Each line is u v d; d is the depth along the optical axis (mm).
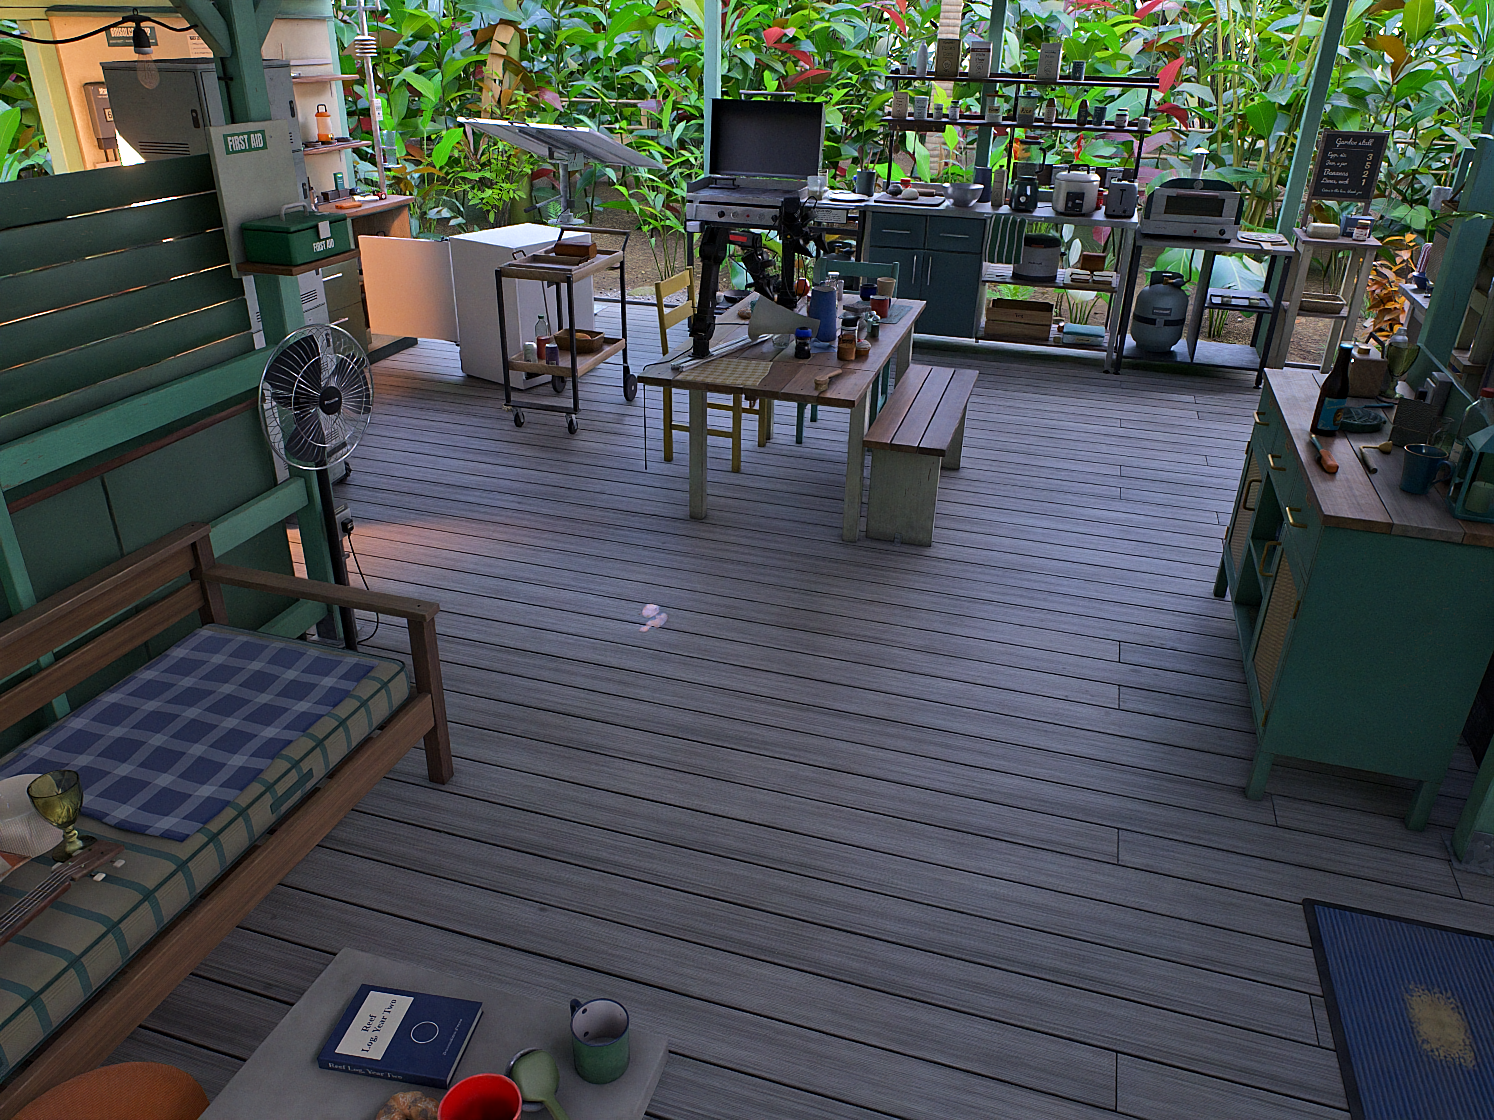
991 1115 2098
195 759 2379
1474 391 3675
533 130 7033
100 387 2679
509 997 1712
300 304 3195
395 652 3577
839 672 3517
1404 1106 2123
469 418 5659
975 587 4064
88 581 2580
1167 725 3283
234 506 3213
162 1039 2218
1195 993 2372
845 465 5158
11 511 2521
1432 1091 2154
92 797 2257
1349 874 2716
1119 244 6758
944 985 2380
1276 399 3383
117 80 3711
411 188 9013
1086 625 3822
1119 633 3776
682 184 9558
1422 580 2588
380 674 2710
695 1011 2306
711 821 2853
